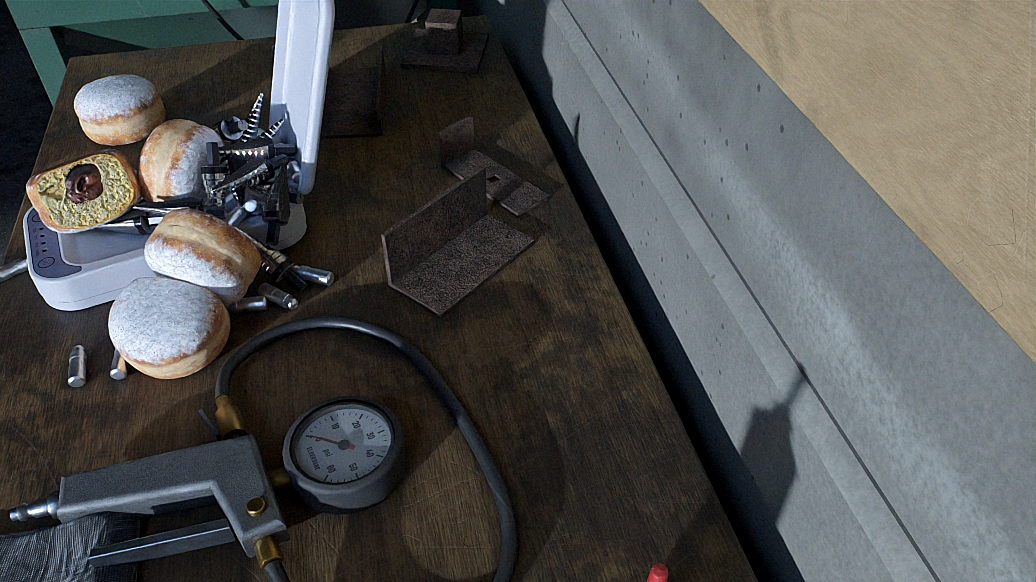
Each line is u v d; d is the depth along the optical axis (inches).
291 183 27.91
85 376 23.44
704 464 24.90
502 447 22.01
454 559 19.64
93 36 45.94
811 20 14.32
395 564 19.54
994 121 10.63
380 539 20.01
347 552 19.75
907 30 11.97
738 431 22.00
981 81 10.74
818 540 18.60
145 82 32.08
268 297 25.76
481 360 24.28
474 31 39.83
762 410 20.36
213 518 20.40
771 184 18.08
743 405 21.42
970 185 11.23
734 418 22.13
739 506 22.76
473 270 26.91
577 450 21.96
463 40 38.61
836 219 15.81
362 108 34.34
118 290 25.80
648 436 22.31
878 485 16.71
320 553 19.73
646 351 24.60
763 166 18.30
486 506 20.70
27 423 22.50
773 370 19.63
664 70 23.00
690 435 25.69
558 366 24.13
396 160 31.80
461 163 31.39
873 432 15.74
